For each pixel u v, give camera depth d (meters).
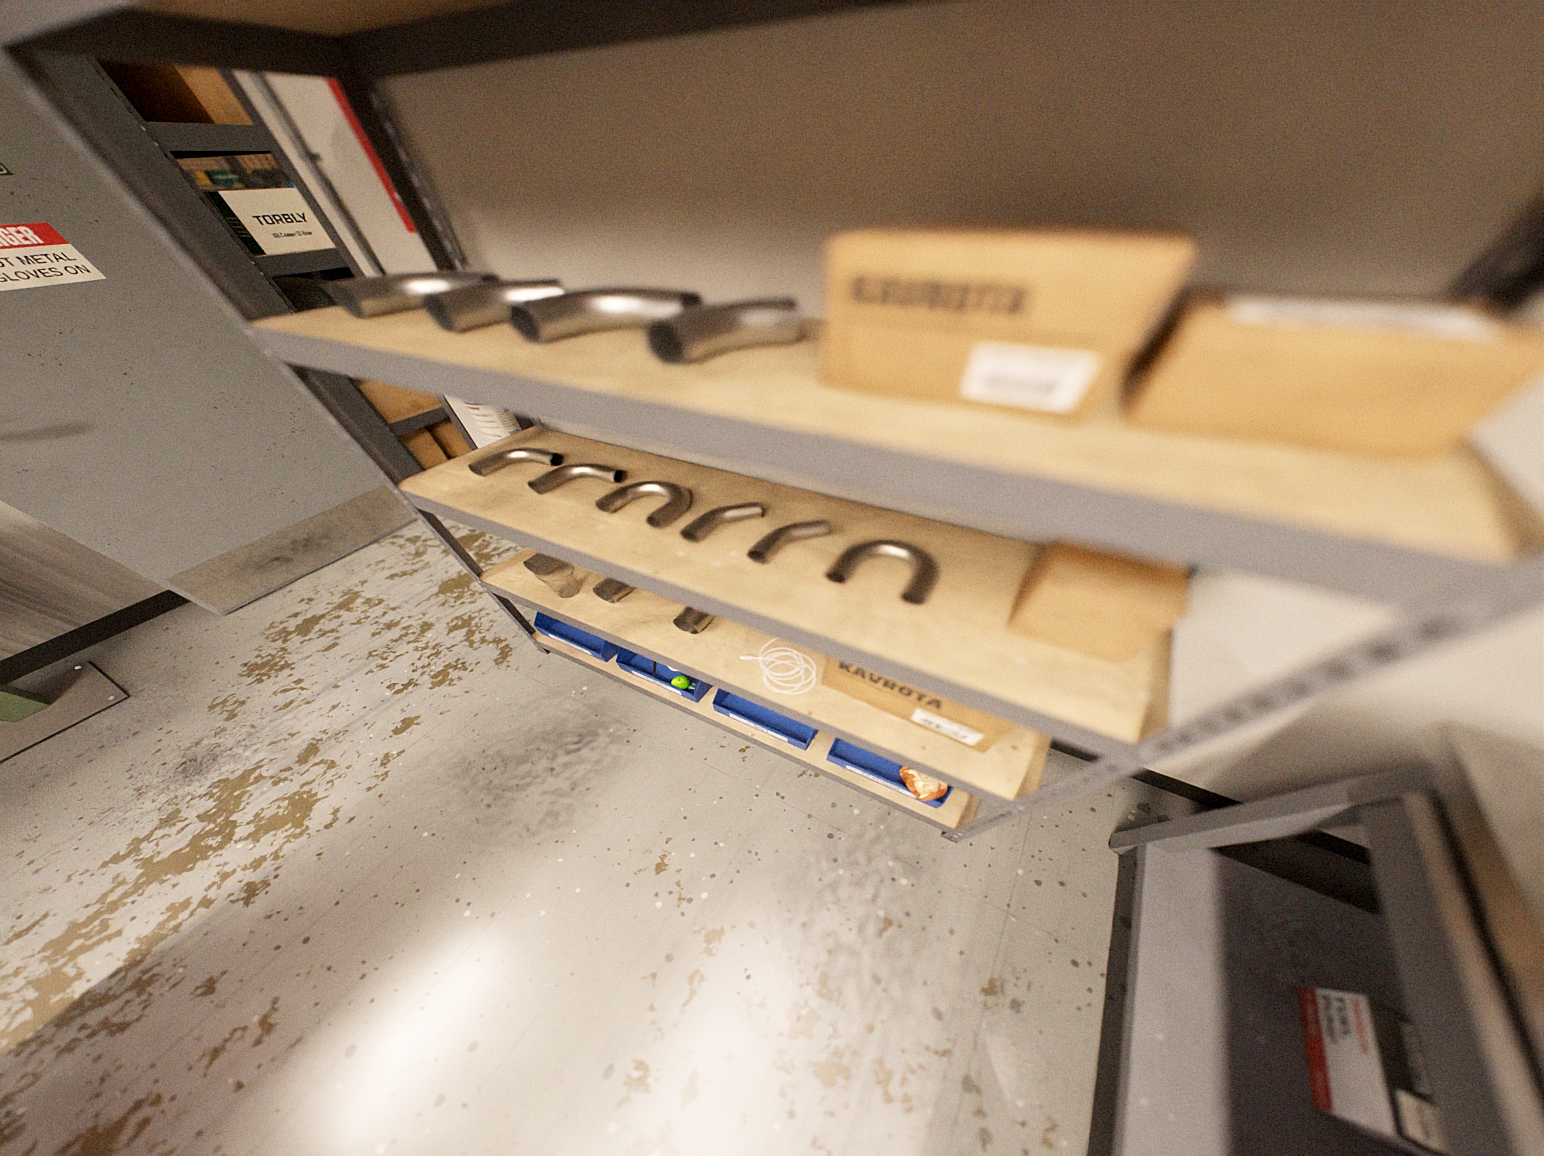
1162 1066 0.820
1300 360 0.341
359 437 0.992
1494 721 0.759
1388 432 0.353
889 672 0.706
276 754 1.467
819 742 1.348
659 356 0.577
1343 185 0.436
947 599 0.765
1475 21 0.355
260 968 1.071
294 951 1.093
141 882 1.206
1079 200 0.519
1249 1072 0.812
